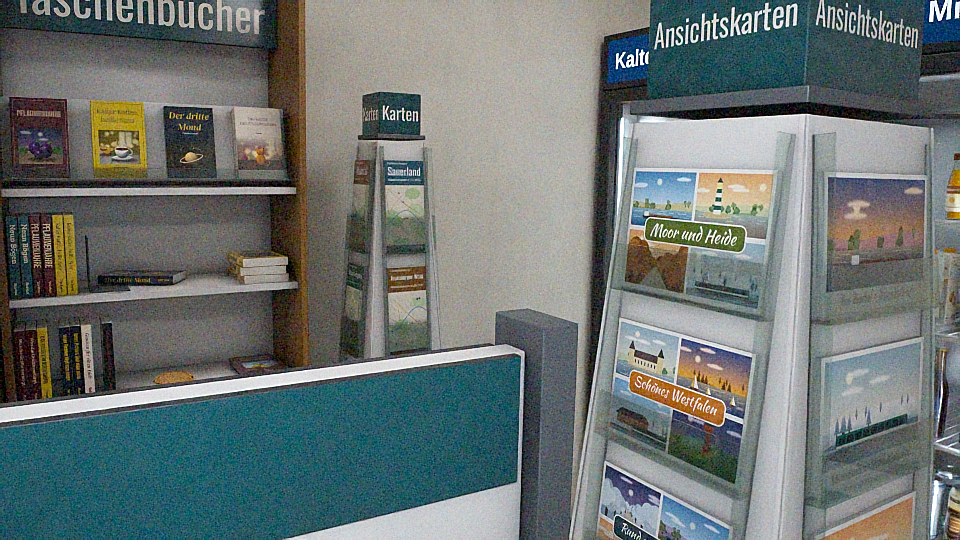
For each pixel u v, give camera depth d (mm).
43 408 351
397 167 1891
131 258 1895
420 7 2253
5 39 1679
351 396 415
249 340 2090
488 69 2409
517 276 2582
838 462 528
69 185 1784
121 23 1724
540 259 2625
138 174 1671
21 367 1581
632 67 2492
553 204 2623
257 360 1986
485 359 464
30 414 342
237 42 1872
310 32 2084
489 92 2423
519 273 2584
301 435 402
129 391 382
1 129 1568
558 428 487
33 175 1557
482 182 2455
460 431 458
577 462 2852
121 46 1815
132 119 1673
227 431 380
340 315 2249
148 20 1754
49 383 1622
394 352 1918
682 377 579
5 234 1567
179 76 1898
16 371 1626
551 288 2669
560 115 2588
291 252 1914
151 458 361
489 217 2488
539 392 478
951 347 2245
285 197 1935
